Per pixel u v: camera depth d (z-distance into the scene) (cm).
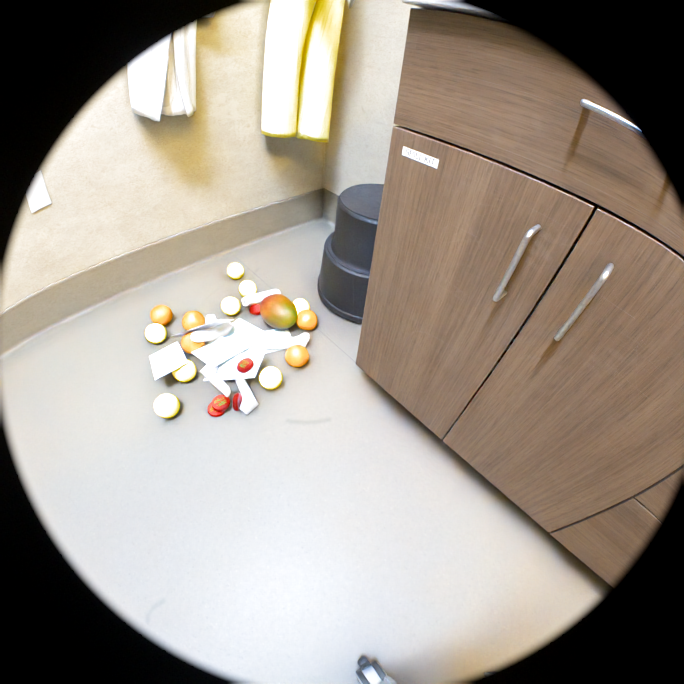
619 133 24.5
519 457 56.0
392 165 46.2
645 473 38.0
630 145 24.3
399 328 63.8
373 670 45.3
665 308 28.8
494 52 28.6
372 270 61.3
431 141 39.8
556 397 44.5
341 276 100.7
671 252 26.0
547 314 39.9
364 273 97.4
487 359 51.1
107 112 72.7
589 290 31.9
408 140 42.2
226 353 92.1
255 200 127.1
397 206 49.5
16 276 78.1
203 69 83.6
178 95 76.0
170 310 99.8
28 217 72.3
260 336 101.3
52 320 94.8
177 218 108.5
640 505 40.3
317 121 102.5
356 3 87.1
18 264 76.9
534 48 25.4
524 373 46.9
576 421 43.7
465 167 38.4
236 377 86.1
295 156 127.2
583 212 31.1
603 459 42.7
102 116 72.4
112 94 70.2
